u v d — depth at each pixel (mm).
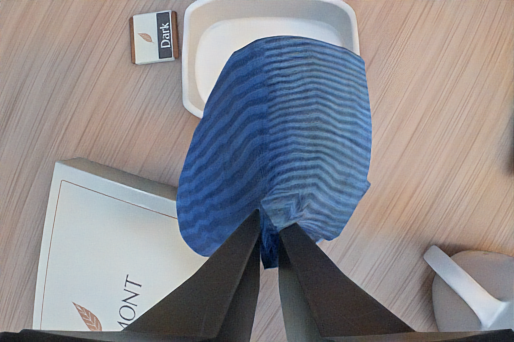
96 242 279
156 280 278
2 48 310
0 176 321
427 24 283
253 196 131
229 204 148
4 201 323
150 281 279
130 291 281
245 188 136
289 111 122
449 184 293
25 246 325
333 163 120
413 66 287
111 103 307
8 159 319
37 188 319
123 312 283
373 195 298
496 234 293
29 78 311
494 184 290
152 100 304
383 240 301
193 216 176
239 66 137
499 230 293
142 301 281
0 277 331
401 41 286
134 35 295
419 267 301
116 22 301
